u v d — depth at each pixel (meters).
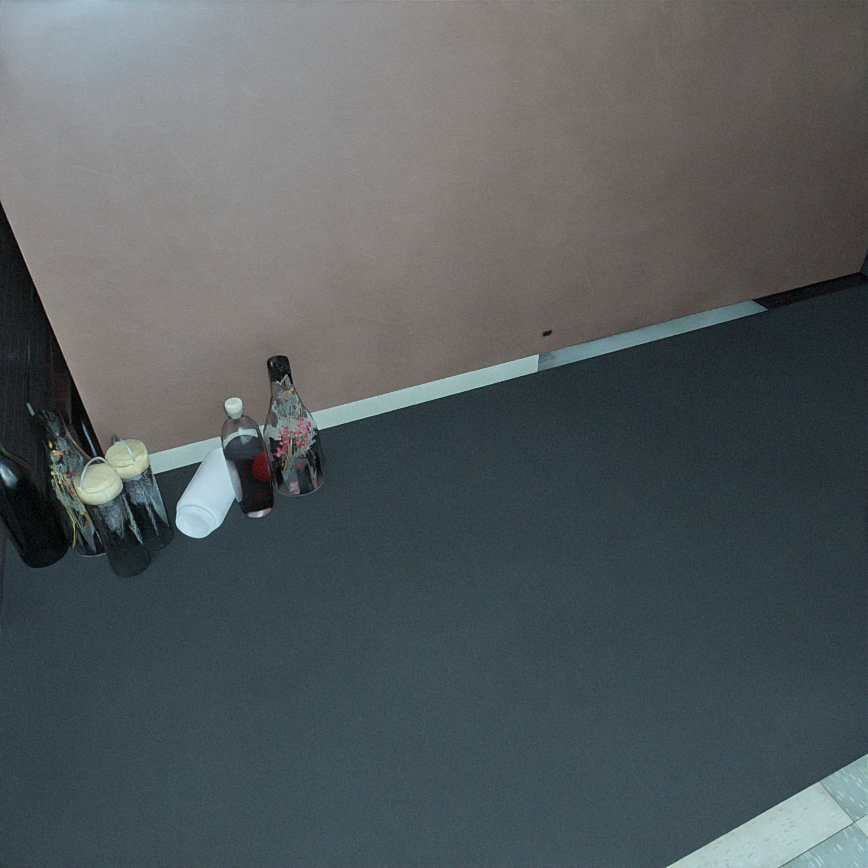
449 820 0.939
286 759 1.007
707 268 1.941
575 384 1.753
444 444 1.570
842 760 0.998
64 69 1.086
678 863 0.894
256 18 1.153
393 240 1.491
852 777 0.977
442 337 1.697
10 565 1.300
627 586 1.248
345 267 1.481
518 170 1.518
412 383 1.742
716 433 1.592
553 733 1.034
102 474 1.163
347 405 1.698
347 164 1.356
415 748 1.018
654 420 1.633
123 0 1.067
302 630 1.181
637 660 1.129
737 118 1.682
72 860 0.904
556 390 1.733
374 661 1.132
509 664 1.126
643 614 1.200
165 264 1.323
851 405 1.672
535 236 1.638
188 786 0.978
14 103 1.085
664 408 1.670
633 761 1.000
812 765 0.993
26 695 1.090
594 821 0.936
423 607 1.216
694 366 1.813
